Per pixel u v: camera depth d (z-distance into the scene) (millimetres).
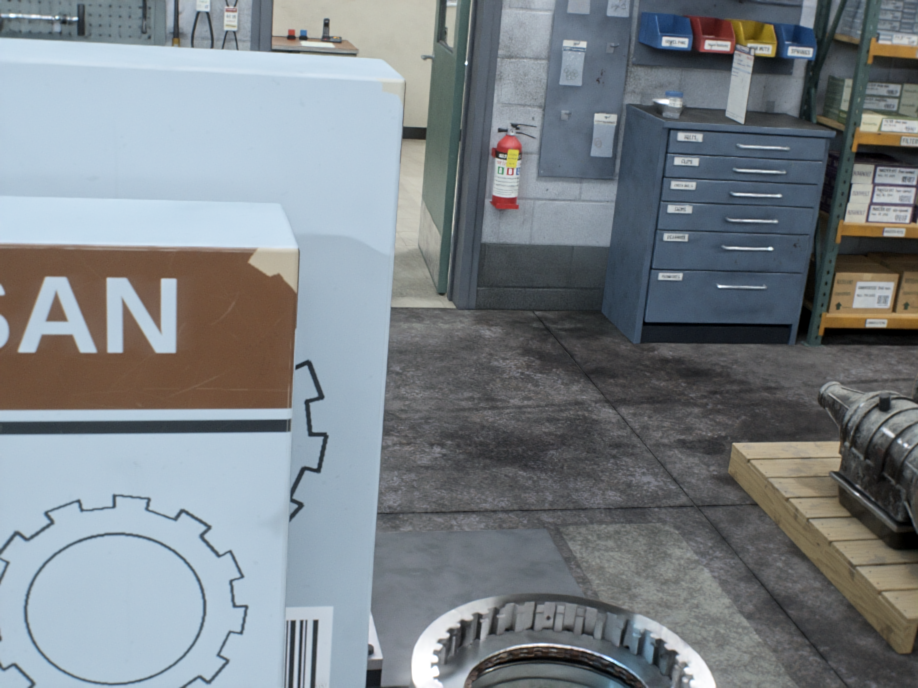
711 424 4374
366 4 9208
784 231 5130
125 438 304
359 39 9285
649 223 5016
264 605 329
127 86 337
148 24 4757
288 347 306
